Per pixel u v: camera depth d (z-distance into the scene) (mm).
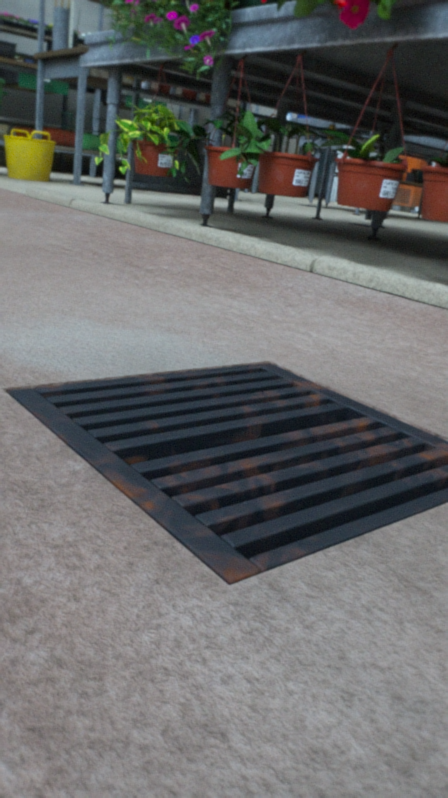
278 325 908
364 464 493
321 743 232
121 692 243
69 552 324
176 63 2706
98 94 5836
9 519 346
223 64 2053
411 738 239
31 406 502
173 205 3328
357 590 325
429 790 218
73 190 3504
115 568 317
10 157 3926
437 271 1890
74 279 1028
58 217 1977
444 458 518
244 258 1571
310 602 311
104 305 875
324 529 400
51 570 308
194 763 217
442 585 338
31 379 559
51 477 396
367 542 371
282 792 211
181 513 376
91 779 207
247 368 678
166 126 2304
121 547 334
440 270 1930
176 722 233
